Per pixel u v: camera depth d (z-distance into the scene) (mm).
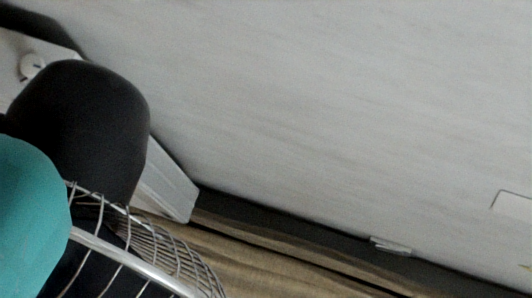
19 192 109
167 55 1079
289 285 1985
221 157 1661
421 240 1830
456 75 809
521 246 1522
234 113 1265
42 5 1048
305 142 1294
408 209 1539
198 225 2141
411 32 744
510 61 734
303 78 981
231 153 1585
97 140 703
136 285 654
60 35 1161
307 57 904
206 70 1086
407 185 1348
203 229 2146
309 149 1332
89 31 1092
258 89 1091
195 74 1123
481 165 1088
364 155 1248
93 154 701
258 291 2004
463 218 1453
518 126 892
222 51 984
